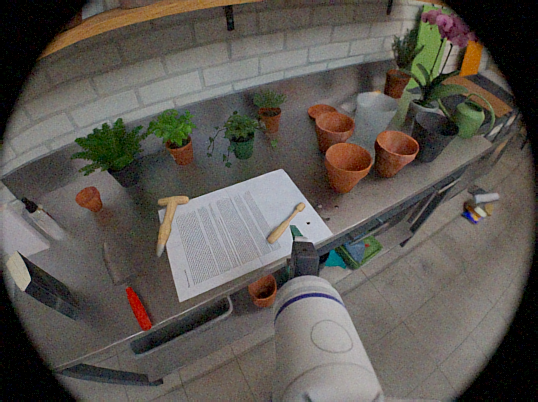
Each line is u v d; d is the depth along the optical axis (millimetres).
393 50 1002
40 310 506
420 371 1099
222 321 1121
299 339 235
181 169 814
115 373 760
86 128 717
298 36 844
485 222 1668
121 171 701
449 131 760
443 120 772
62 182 769
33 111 590
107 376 704
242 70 843
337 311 269
